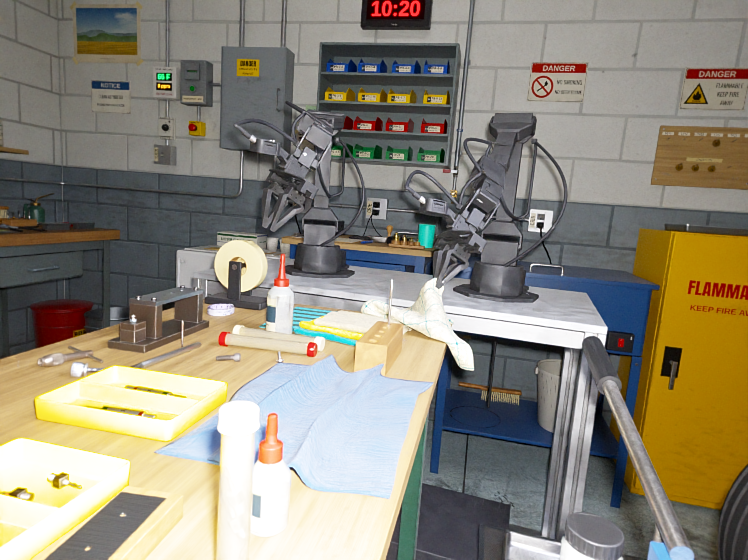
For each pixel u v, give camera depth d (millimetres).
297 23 2525
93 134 2850
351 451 470
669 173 2240
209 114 2687
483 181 1024
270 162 2648
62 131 2892
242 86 2522
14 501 337
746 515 710
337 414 522
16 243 1913
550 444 2001
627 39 2222
